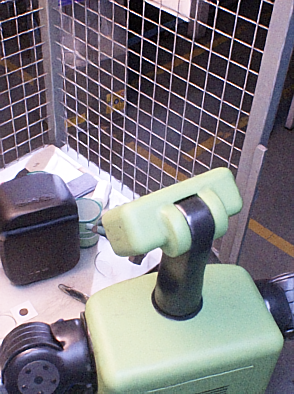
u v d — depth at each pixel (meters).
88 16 3.225
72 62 3.142
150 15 3.893
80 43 3.177
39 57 3.146
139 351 0.822
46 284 1.436
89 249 1.528
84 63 3.134
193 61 4.039
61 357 0.857
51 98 1.749
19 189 1.300
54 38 1.621
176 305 0.846
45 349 0.849
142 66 3.949
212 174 0.788
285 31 1.065
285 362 2.346
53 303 1.396
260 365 0.873
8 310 1.374
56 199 1.286
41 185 1.314
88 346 0.875
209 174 0.787
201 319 0.868
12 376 0.840
